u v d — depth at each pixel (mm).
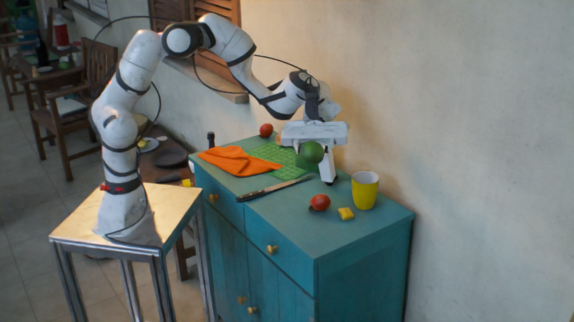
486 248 1566
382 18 1673
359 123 1908
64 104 3882
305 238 1632
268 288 1888
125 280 2185
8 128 4672
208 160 2098
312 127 1648
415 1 1543
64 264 1721
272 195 1867
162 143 3249
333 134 1607
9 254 2983
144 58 1599
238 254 2033
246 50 1646
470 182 1553
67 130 3660
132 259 1648
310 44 2024
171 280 2783
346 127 1629
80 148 4265
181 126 3390
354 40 1811
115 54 3749
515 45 1312
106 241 1654
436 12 1490
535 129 1328
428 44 1547
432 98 1590
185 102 3226
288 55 2167
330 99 1646
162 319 1736
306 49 2053
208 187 2103
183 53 1569
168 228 1718
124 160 1675
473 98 1465
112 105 1636
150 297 2663
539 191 1365
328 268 1612
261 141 2269
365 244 1674
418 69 1606
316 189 1899
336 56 1914
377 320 1871
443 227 1695
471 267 1637
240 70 1686
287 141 1630
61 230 1710
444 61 1515
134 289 2229
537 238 1406
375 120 1832
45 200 3531
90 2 4475
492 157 1464
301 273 1650
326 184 1913
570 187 1286
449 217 1661
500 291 1562
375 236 1671
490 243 1549
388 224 1692
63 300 2636
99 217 1693
